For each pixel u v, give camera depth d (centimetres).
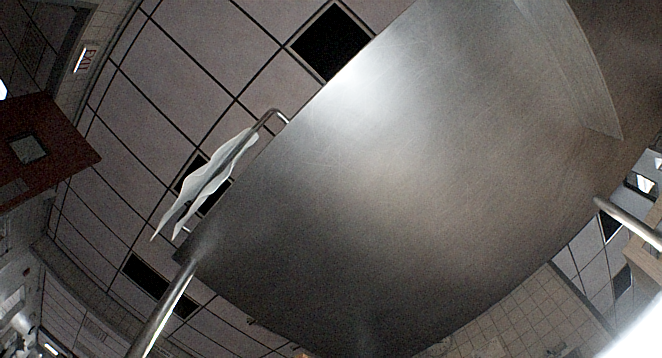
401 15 51.2
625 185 160.7
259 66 220.7
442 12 50.5
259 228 68.8
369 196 65.4
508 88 55.7
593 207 67.1
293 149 61.6
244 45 214.1
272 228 68.7
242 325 331.2
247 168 63.2
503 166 62.5
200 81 224.2
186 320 334.0
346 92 57.1
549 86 54.8
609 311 360.0
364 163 62.6
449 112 58.2
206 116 235.4
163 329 347.2
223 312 323.2
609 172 62.6
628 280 331.5
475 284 76.1
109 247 293.2
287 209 66.8
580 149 60.3
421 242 70.1
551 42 47.3
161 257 293.7
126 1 177.1
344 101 57.8
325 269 73.2
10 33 198.1
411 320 81.2
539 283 214.7
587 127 55.4
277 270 73.6
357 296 76.8
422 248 70.8
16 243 217.9
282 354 353.6
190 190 52.0
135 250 292.0
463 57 53.8
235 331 336.9
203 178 55.9
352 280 74.6
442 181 64.0
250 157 248.9
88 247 296.1
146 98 228.0
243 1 200.5
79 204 271.7
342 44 215.3
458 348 235.0
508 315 219.0
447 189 64.7
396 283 75.1
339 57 219.1
